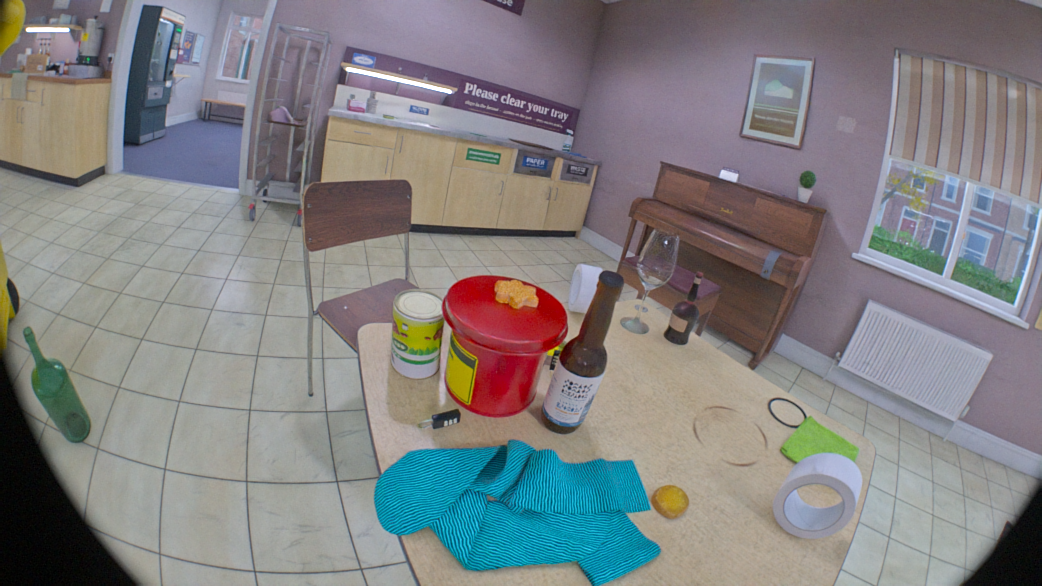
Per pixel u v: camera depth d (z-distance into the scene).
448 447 0.292
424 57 2.946
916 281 1.177
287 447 0.609
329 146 2.144
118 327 0.469
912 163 1.319
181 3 2.631
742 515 0.219
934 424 0.739
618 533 0.209
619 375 0.502
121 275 0.672
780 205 1.859
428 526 0.181
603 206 3.664
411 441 0.283
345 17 2.416
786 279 1.563
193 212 1.563
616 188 3.537
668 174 2.645
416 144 2.541
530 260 2.849
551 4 3.548
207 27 3.828
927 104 1.222
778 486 0.254
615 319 0.701
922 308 1.114
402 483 0.220
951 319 0.910
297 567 0.261
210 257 1.265
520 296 0.402
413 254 2.338
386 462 0.243
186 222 1.411
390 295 1.023
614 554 0.181
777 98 2.179
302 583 0.224
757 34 2.332
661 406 0.432
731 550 0.173
